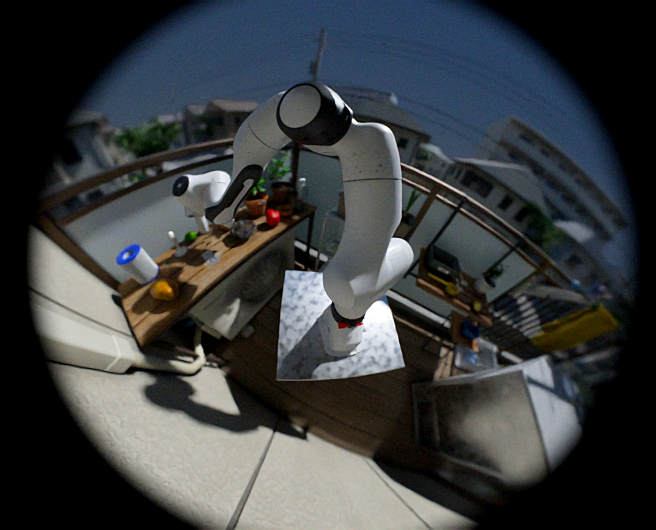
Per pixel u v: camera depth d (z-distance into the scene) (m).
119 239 0.314
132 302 0.323
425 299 1.237
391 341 0.559
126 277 0.375
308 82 0.135
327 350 0.491
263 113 0.209
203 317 0.564
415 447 0.602
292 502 0.132
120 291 0.323
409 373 1.007
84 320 0.134
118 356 0.146
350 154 0.218
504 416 0.291
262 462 0.230
